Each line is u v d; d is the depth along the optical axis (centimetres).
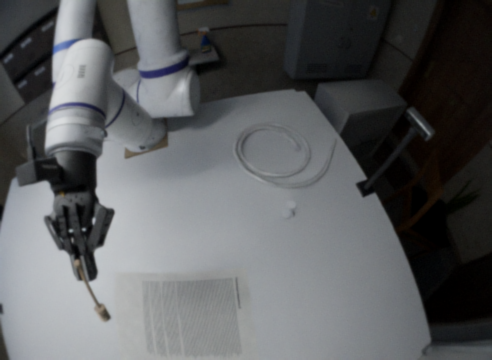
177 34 43.7
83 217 20.1
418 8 91.8
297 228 59.9
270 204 64.0
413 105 167.9
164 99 54.4
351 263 53.7
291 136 76.7
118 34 106.4
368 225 59.8
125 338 40.5
